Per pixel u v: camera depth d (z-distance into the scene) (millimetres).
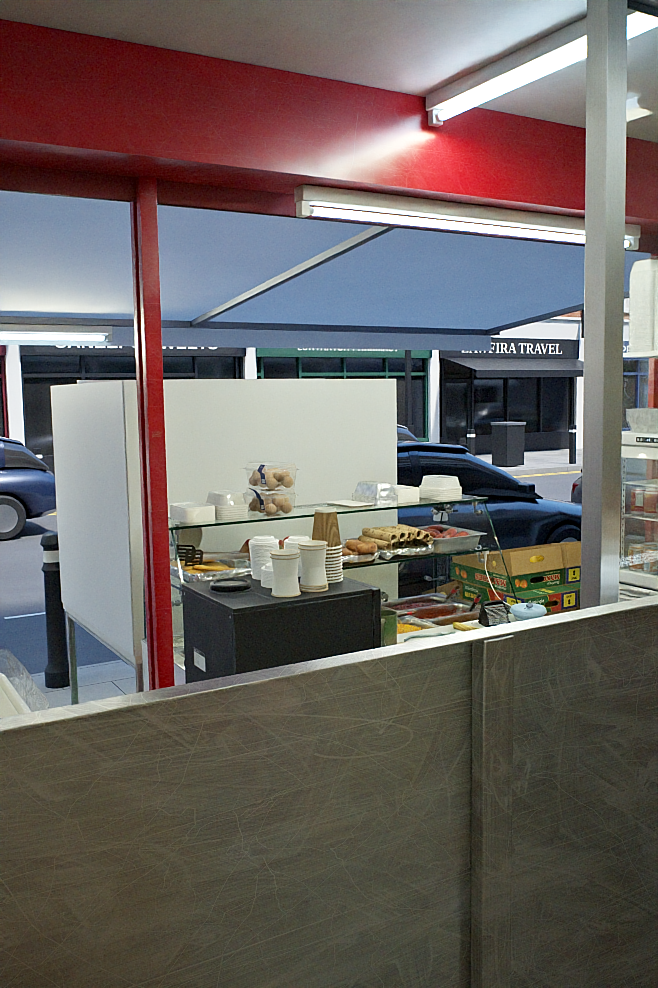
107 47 2362
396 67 2623
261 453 3659
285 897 608
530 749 713
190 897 571
